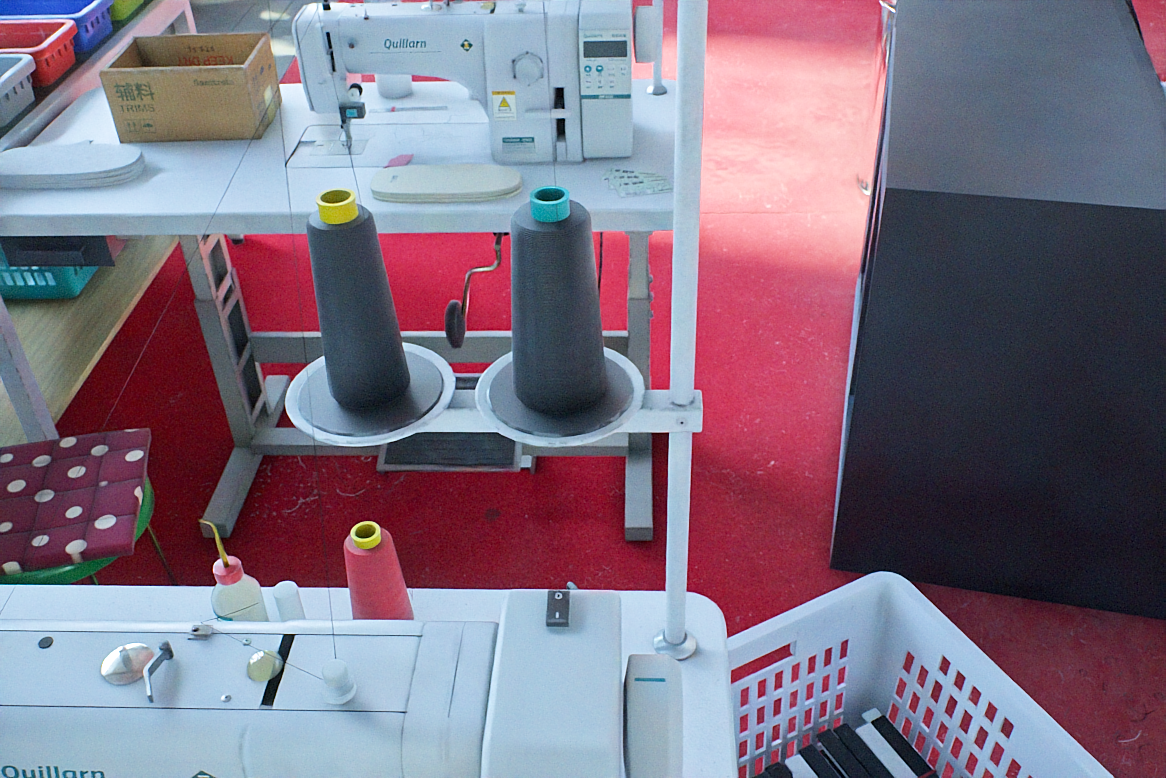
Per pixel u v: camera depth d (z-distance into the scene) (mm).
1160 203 1579
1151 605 1995
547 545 2216
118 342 2856
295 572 2179
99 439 1766
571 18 1765
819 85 4069
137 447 1748
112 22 2524
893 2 3015
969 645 1479
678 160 737
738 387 2614
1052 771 1376
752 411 2539
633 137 1952
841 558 2112
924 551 2050
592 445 2339
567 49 1782
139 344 2845
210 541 2257
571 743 671
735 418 2521
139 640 757
